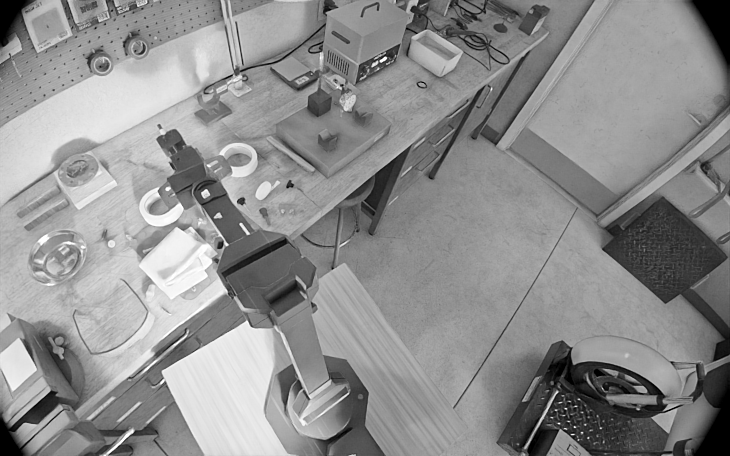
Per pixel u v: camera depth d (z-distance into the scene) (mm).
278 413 688
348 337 798
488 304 1938
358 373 762
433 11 1698
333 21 1147
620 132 1990
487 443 1570
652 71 1674
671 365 1193
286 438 667
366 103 1251
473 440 1568
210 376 707
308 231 1973
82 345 710
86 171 848
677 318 2118
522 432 1443
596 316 2018
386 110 1251
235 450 647
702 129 1644
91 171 843
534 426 1463
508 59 1579
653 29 1548
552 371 1604
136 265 823
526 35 1761
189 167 555
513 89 2256
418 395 760
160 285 803
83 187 834
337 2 1356
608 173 2194
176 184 533
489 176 2435
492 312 1917
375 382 759
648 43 1607
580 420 1504
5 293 722
